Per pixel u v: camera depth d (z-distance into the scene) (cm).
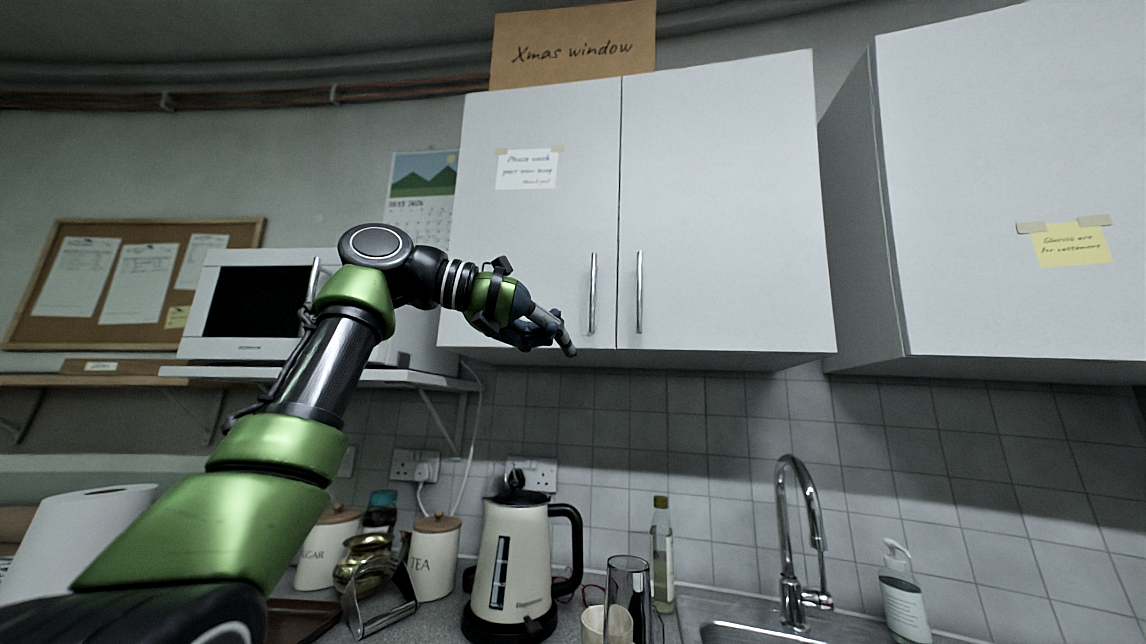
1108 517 85.2
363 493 113.1
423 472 107.9
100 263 149.2
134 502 74.7
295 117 152.3
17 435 137.0
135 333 139.8
